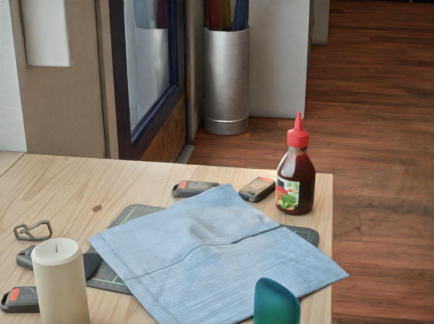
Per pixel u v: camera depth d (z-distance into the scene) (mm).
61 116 1352
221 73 2683
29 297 755
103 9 1518
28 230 893
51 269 658
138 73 1978
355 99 3243
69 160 1156
